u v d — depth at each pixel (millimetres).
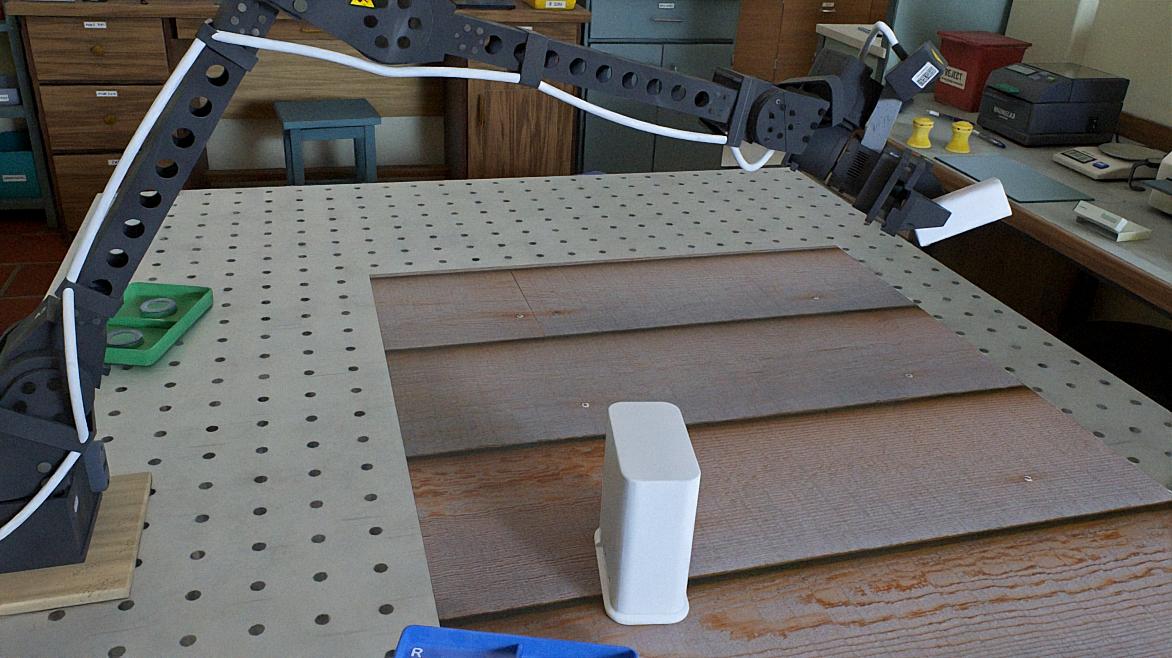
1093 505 956
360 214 1592
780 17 5643
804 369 1181
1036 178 1742
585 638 759
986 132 2048
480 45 789
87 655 721
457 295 1323
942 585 837
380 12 721
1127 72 2064
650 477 722
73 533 780
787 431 1050
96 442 837
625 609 771
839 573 844
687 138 899
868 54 2424
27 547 774
